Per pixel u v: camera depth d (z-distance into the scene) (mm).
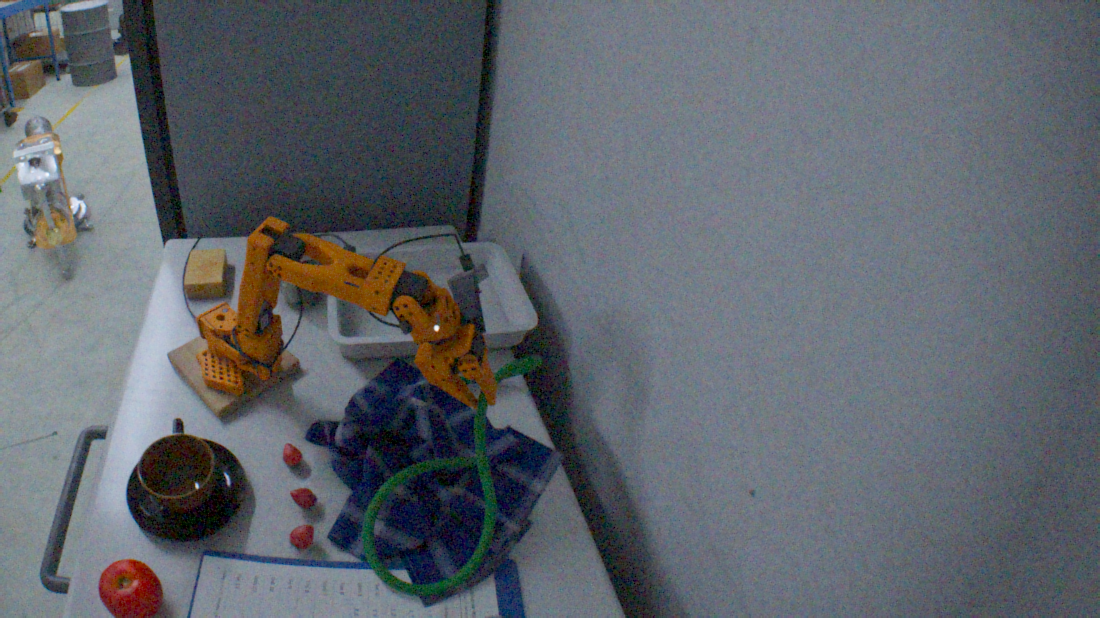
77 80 4635
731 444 387
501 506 501
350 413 610
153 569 440
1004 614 98
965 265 189
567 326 746
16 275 2161
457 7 949
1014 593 98
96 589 409
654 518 487
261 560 459
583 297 699
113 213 2671
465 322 533
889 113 247
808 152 322
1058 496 96
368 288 499
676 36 478
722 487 389
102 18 4530
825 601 236
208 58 943
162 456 535
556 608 401
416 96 1018
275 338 633
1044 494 105
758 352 369
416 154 1072
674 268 498
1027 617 82
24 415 1490
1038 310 137
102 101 4267
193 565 449
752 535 336
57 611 938
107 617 383
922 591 161
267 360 625
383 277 509
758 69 371
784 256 347
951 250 200
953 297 196
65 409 1538
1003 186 166
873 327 256
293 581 438
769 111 362
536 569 443
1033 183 146
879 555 205
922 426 202
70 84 4742
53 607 945
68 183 2962
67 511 502
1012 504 123
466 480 532
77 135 3616
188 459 548
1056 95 130
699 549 401
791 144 340
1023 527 111
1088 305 107
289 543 481
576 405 707
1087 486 81
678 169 490
